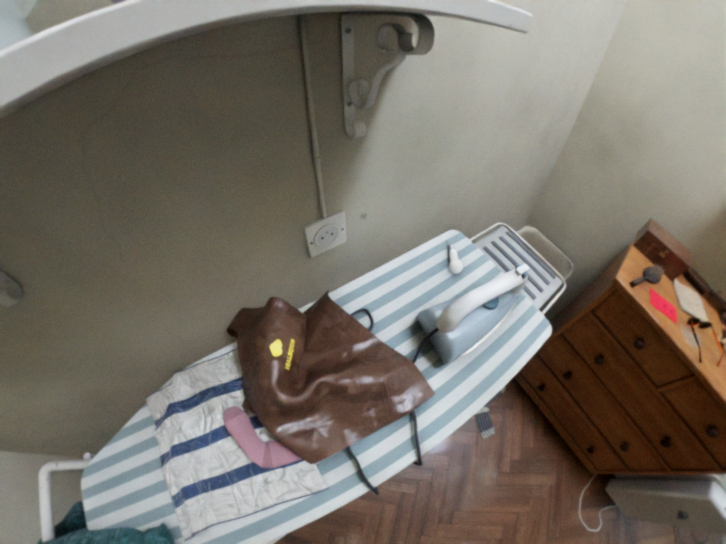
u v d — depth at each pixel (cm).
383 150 44.3
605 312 65.3
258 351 40.1
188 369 46.5
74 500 41.3
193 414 41.1
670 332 45.3
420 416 42.5
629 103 57.3
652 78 46.6
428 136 47.2
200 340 52.1
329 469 37.1
